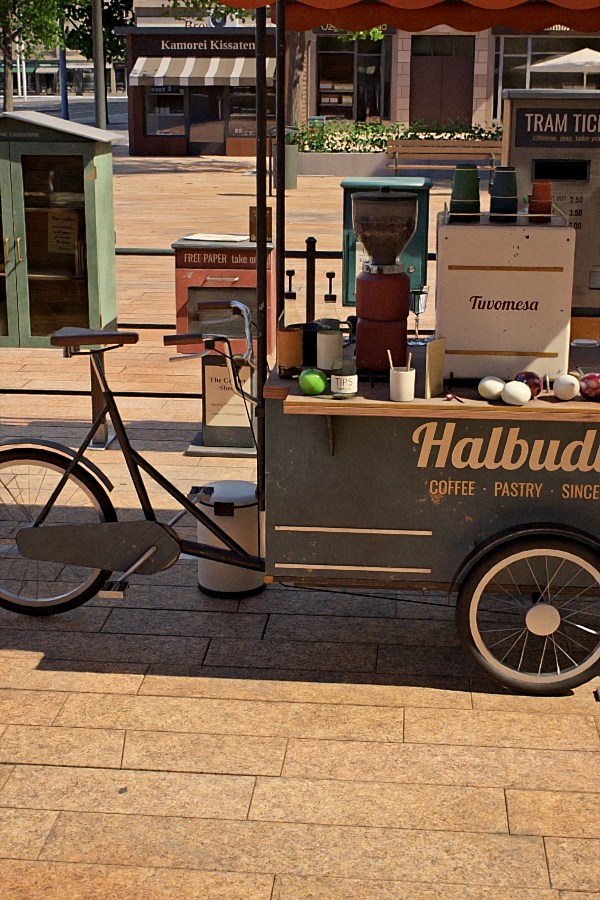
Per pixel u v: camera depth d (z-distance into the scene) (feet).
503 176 11.963
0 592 14.470
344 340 14.390
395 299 12.308
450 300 12.002
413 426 12.373
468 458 12.411
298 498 12.667
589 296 19.434
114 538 13.944
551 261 11.827
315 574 12.865
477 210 12.097
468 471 12.446
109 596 13.707
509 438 12.322
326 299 12.268
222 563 14.945
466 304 12.000
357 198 12.115
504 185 11.974
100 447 21.137
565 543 12.240
